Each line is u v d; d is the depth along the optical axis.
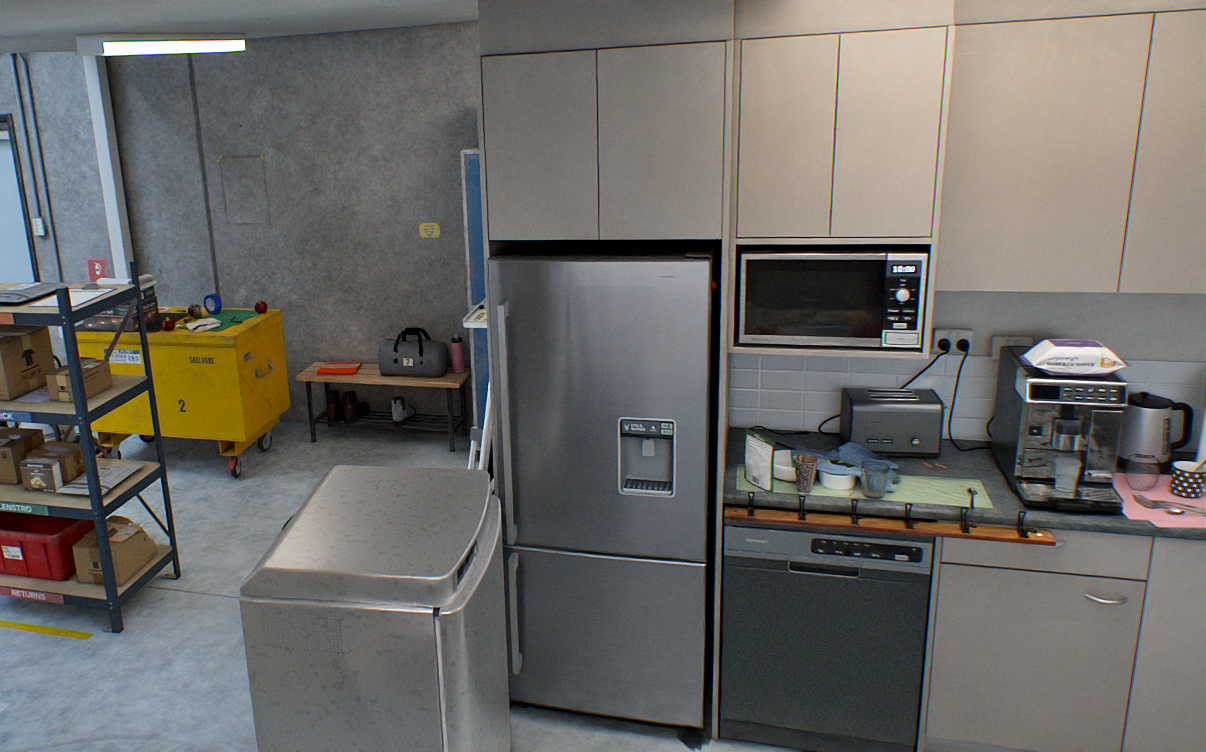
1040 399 2.938
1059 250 2.899
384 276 6.181
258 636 2.810
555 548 3.358
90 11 2.591
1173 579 2.852
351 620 2.726
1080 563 2.920
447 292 6.078
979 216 2.940
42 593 4.376
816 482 3.221
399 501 3.115
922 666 3.184
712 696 3.634
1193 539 2.789
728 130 2.851
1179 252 2.807
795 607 3.163
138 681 3.952
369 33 5.783
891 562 3.022
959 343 3.351
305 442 6.327
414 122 5.846
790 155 2.926
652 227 2.996
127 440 6.565
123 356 5.808
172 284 6.688
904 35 2.749
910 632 3.068
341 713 2.821
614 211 3.018
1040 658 3.032
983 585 3.025
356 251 6.194
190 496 5.637
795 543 3.100
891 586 3.047
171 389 5.766
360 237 6.159
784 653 3.218
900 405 3.321
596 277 3.033
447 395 5.928
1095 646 2.972
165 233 6.594
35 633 4.344
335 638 2.754
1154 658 2.928
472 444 3.614
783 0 2.832
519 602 3.444
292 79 6.011
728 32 2.794
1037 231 2.904
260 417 5.854
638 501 3.195
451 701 2.730
